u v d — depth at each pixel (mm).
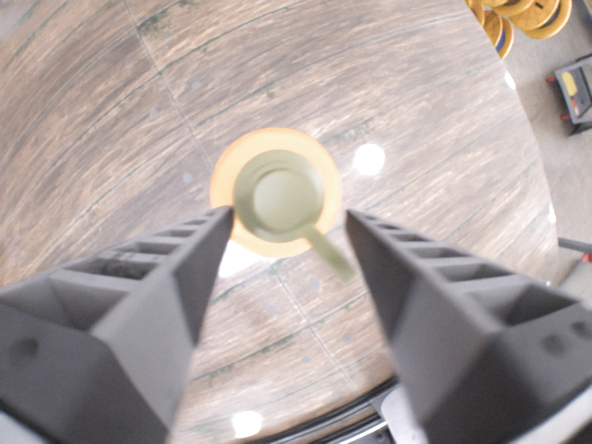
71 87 254
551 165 1238
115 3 241
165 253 54
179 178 286
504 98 305
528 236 339
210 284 64
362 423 347
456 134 306
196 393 324
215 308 309
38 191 267
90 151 270
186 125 279
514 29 1094
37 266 279
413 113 298
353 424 351
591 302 1010
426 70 292
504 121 310
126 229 287
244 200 85
